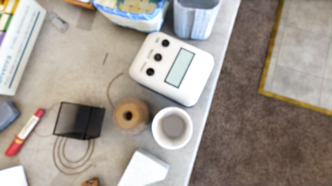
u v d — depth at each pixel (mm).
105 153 459
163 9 449
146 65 382
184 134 404
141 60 386
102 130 472
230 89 1209
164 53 385
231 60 1245
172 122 456
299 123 1132
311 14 1269
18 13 475
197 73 370
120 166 450
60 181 453
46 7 566
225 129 1153
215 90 1209
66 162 462
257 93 1185
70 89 502
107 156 457
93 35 533
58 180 454
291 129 1124
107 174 448
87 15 549
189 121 357
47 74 517
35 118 475
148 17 395
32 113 496
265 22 1285
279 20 1275
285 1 1304
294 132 1119
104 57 515
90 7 523
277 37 1252
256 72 1214
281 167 1085
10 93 499
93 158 459
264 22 1286
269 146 1112
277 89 1178
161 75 375
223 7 520
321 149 1087
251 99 1179
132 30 526
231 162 1108
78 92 499
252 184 1080
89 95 495
